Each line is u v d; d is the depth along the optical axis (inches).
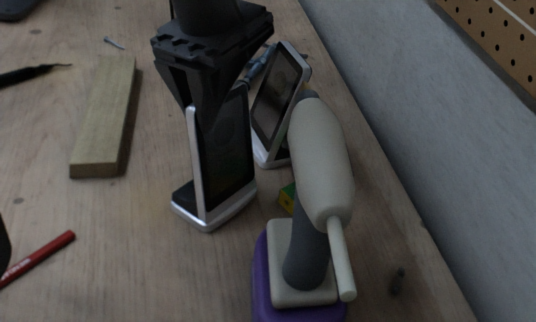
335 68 36.36
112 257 21.74
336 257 15.14
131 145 26.99
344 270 14.75
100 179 24.89
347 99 33.52
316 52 37.71
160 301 20.55
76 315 19.71
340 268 14.82
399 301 22.23
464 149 24.07
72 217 23.00
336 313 19.33
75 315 19.70
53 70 30.96
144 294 20.68
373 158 29.26
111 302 20.25
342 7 37.30
